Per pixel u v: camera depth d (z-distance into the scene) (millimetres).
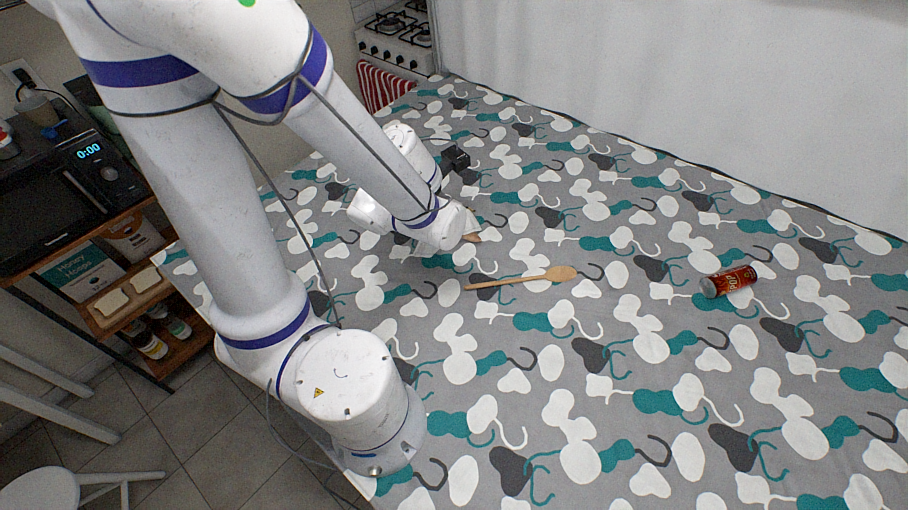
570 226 1227
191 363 2056
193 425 1862
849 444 820
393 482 837
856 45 937
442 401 932
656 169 1352
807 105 1062
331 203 1365
